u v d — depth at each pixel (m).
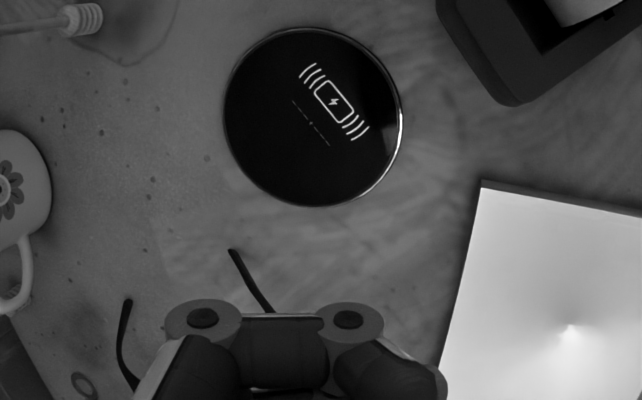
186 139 0.302
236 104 0.278
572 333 0.267
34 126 0.329
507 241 0.258
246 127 0.282
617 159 0.245
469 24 0.182
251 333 0.083
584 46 0.186
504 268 0.264
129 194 0.327
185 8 0.273
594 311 0.259
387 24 0.252
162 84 0.293
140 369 0.387
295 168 0.283
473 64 0.215
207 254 0.328
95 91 0.306
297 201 0.290
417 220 0.285
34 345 0.421
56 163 0.335
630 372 0.266
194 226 0.323
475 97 0.254
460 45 0.215
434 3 0.242
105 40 0.292
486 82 0.216
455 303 0.278
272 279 0.322
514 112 0.252
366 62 0.254
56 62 0.306
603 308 0.257
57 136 0.327
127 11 0.281
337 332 0.084
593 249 0.248
